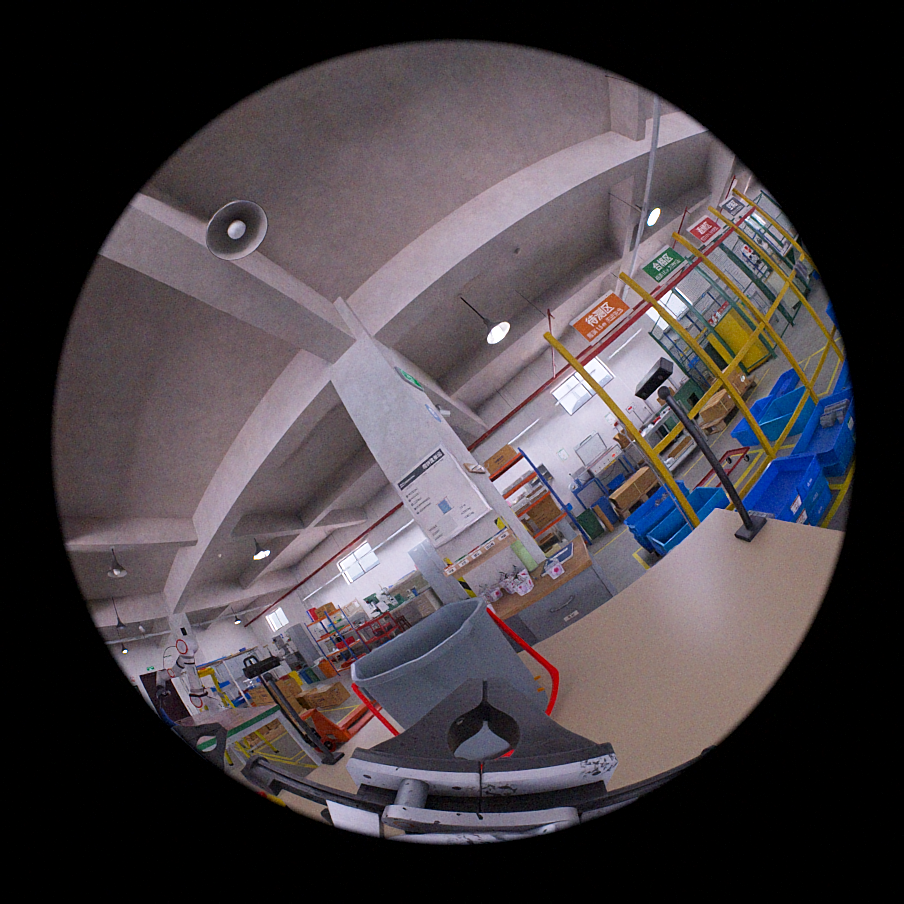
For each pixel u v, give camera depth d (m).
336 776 0.348
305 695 3.171
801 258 0.887
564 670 0.478
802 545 0.200
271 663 0.569
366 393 2.288
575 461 6.433
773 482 0.986
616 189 2.871
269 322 1.682
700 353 1.318
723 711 0.125
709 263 1.289
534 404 6.895
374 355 2.311
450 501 1.944
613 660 0.399
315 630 8.308
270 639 9.117
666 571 0.544
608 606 0.620
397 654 0.590
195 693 0.947
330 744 1.564
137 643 4.336
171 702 3.918
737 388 2.919
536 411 6.861
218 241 0.949
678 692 0.212
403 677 0.343
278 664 0.588
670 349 5.833
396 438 2.148
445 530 1.931
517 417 6.995
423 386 3.722
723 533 0.452
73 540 1.249
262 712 0.809
